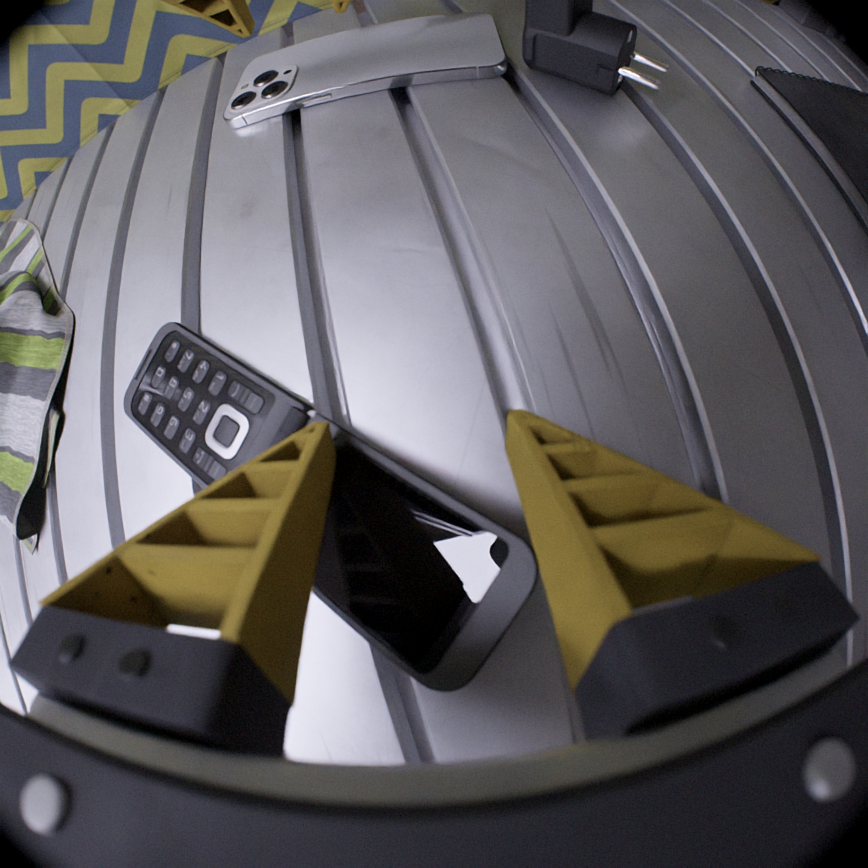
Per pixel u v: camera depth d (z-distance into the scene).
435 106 0.133
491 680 0.100
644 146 0.117
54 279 0.160
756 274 0.108
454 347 0.116
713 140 0.113
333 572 0.093
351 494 0.097
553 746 0.094
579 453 0.077
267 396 0.113
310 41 0.147
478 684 0.101
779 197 0.106
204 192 0.160
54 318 0.140
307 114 0.143
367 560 0.091
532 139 0.123
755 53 0.117
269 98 0.138
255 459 0.080
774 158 0.108
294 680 0.055
